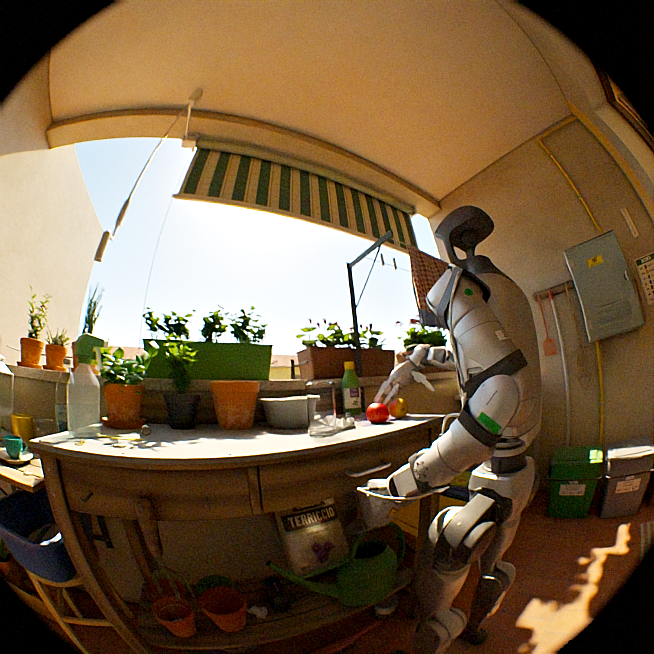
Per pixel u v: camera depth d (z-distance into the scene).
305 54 0.683
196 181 1.109
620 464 0.343
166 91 0.728
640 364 0.442
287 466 0.397
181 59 0.533
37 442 0.177
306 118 1.182
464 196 1.697
